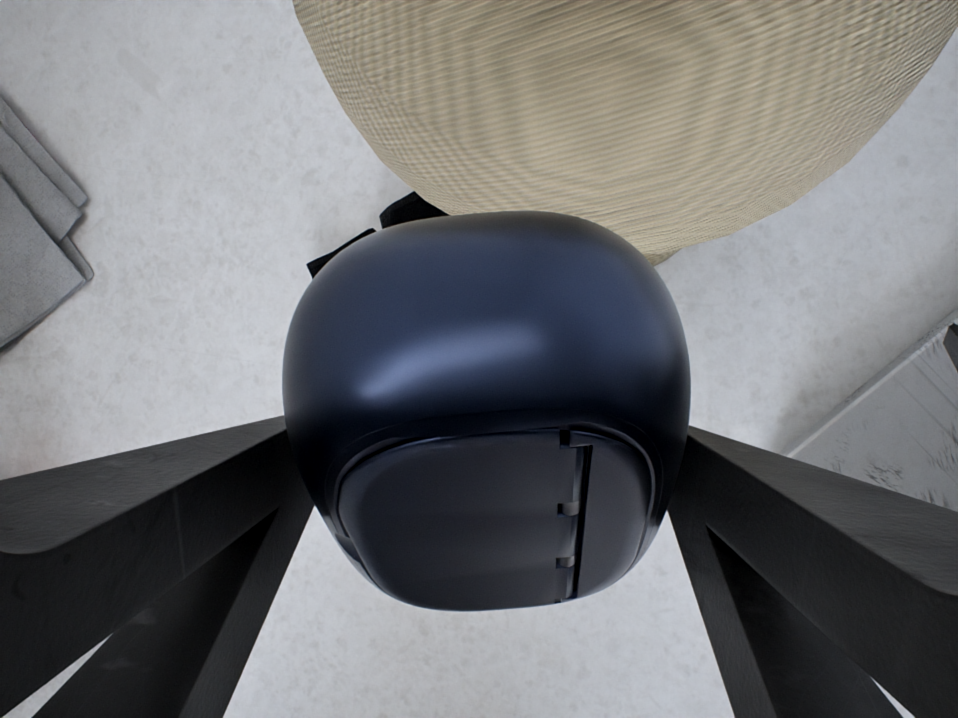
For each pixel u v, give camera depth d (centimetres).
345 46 15.2
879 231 37.8
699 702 39.9
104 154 44.0
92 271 44.2
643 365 6.7
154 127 43.5
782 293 38.6
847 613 5.8
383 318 6.6
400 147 16.7
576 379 6.4
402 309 6.6
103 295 44.3
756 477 7.4
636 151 14.1
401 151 16.8
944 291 37.5
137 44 43.4
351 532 8.0
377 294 6.7
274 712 43.5
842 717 6.9
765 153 14.6
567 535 8.3
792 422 38.7
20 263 43.6
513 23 12.6
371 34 14.4
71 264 43.3
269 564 8.7
